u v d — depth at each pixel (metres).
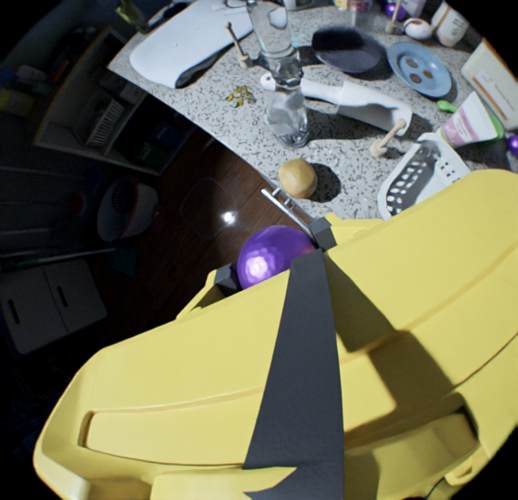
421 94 0.245
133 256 1.429
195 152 1.284
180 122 1.141
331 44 0.240
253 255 0.099
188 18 0.304
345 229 0.089
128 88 0.707
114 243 1.402
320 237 0.100
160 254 1.411
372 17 0.233
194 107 0.336
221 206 1.282
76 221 1.314
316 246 0.106
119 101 0.823
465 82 0.209
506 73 0.105
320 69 0.281
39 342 0.925
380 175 0.284
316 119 0.296
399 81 0.251
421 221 0.052
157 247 1.411
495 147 0.215
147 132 1.189
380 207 0.237
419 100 0.248
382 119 0.239
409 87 0.249
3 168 0.529
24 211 0.848
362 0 0.195
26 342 0.835
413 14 0.186
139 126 1.165
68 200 1.130
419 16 0.199
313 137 0.300
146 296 1.478
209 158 1.268
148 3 0.530
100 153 0.874
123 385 0.057
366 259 0.053
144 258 1.446
